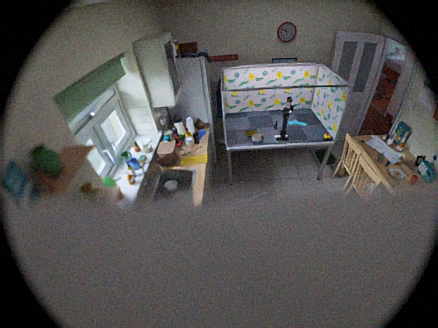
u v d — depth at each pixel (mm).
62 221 230
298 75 2967
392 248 174
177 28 2701
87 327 144
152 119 2358
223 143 4092
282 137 2663
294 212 217
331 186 3024
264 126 3011
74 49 1064
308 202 226
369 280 157
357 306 143
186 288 168
